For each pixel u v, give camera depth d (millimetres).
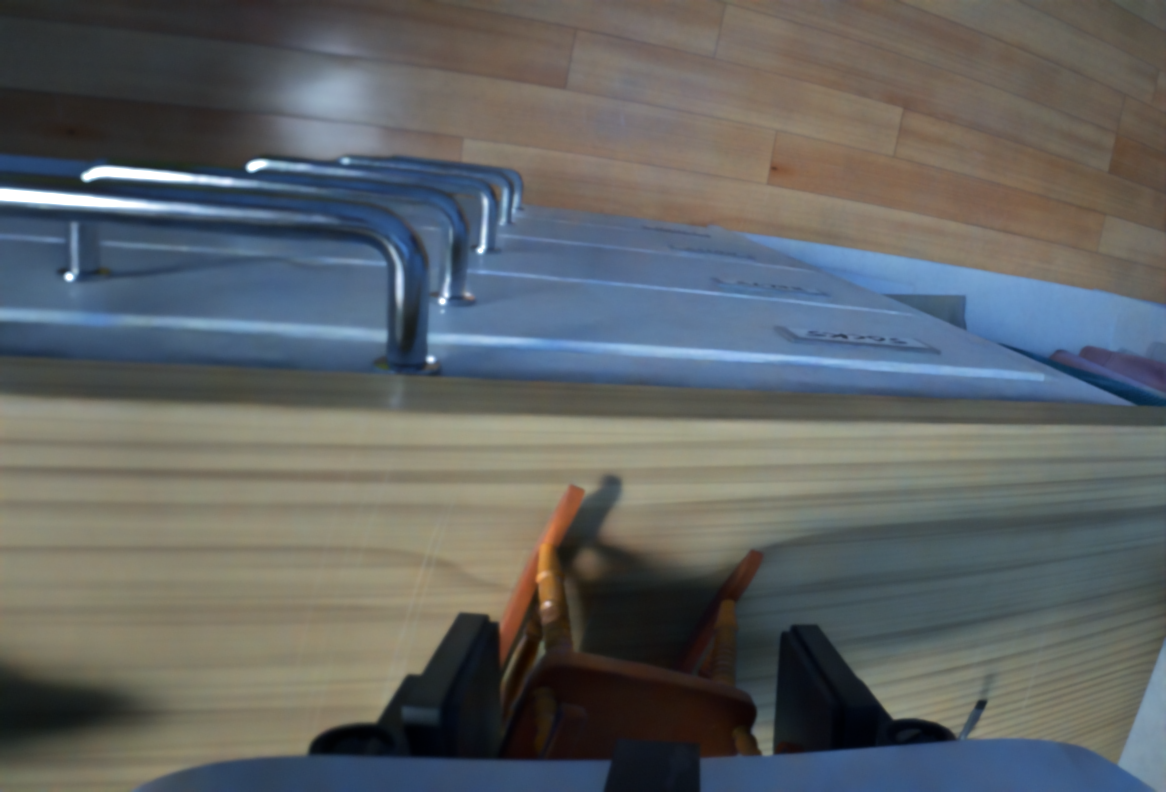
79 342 104
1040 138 1234
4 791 65
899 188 1109
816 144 1007
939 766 64
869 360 284
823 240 1062
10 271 127
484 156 749
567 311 253
